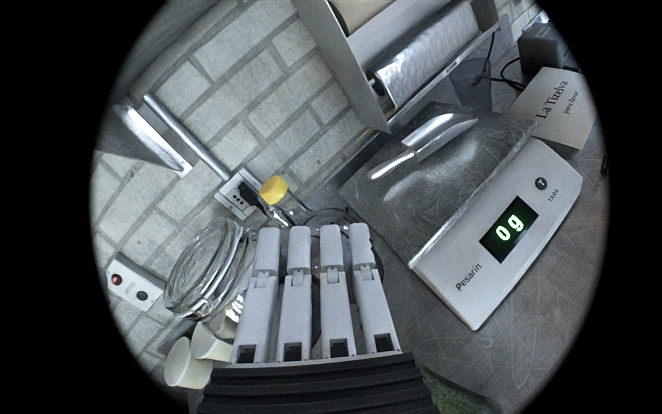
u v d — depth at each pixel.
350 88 0.467
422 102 0.598
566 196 0.297
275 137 0.486
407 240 0.325
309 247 0.142
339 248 0.142
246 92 0.427
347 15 0.338
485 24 0.509
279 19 0.400
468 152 0.363
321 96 0.495
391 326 0.104
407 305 0.379
